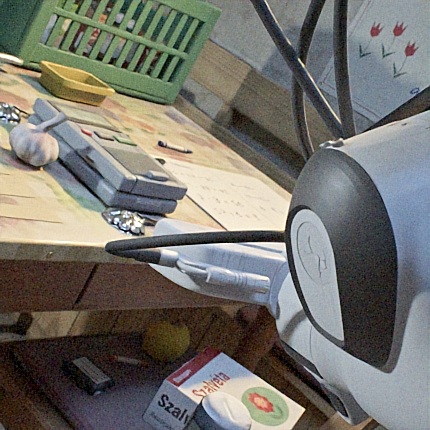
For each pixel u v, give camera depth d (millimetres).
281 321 486
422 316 349
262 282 497
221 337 1568
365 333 365
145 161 945
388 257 343
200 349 1598
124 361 1111
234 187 1208
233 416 871
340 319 372
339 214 351
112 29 1303
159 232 539
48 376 994
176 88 1504
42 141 838
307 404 1439
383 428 1408
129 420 997
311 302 398
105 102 1302
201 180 1148
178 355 1167
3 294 792
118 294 925
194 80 2158
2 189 755
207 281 484
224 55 2101
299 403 1449
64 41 1250
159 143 1221
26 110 1035
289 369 1442
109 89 1241
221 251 499
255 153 2009
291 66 418
